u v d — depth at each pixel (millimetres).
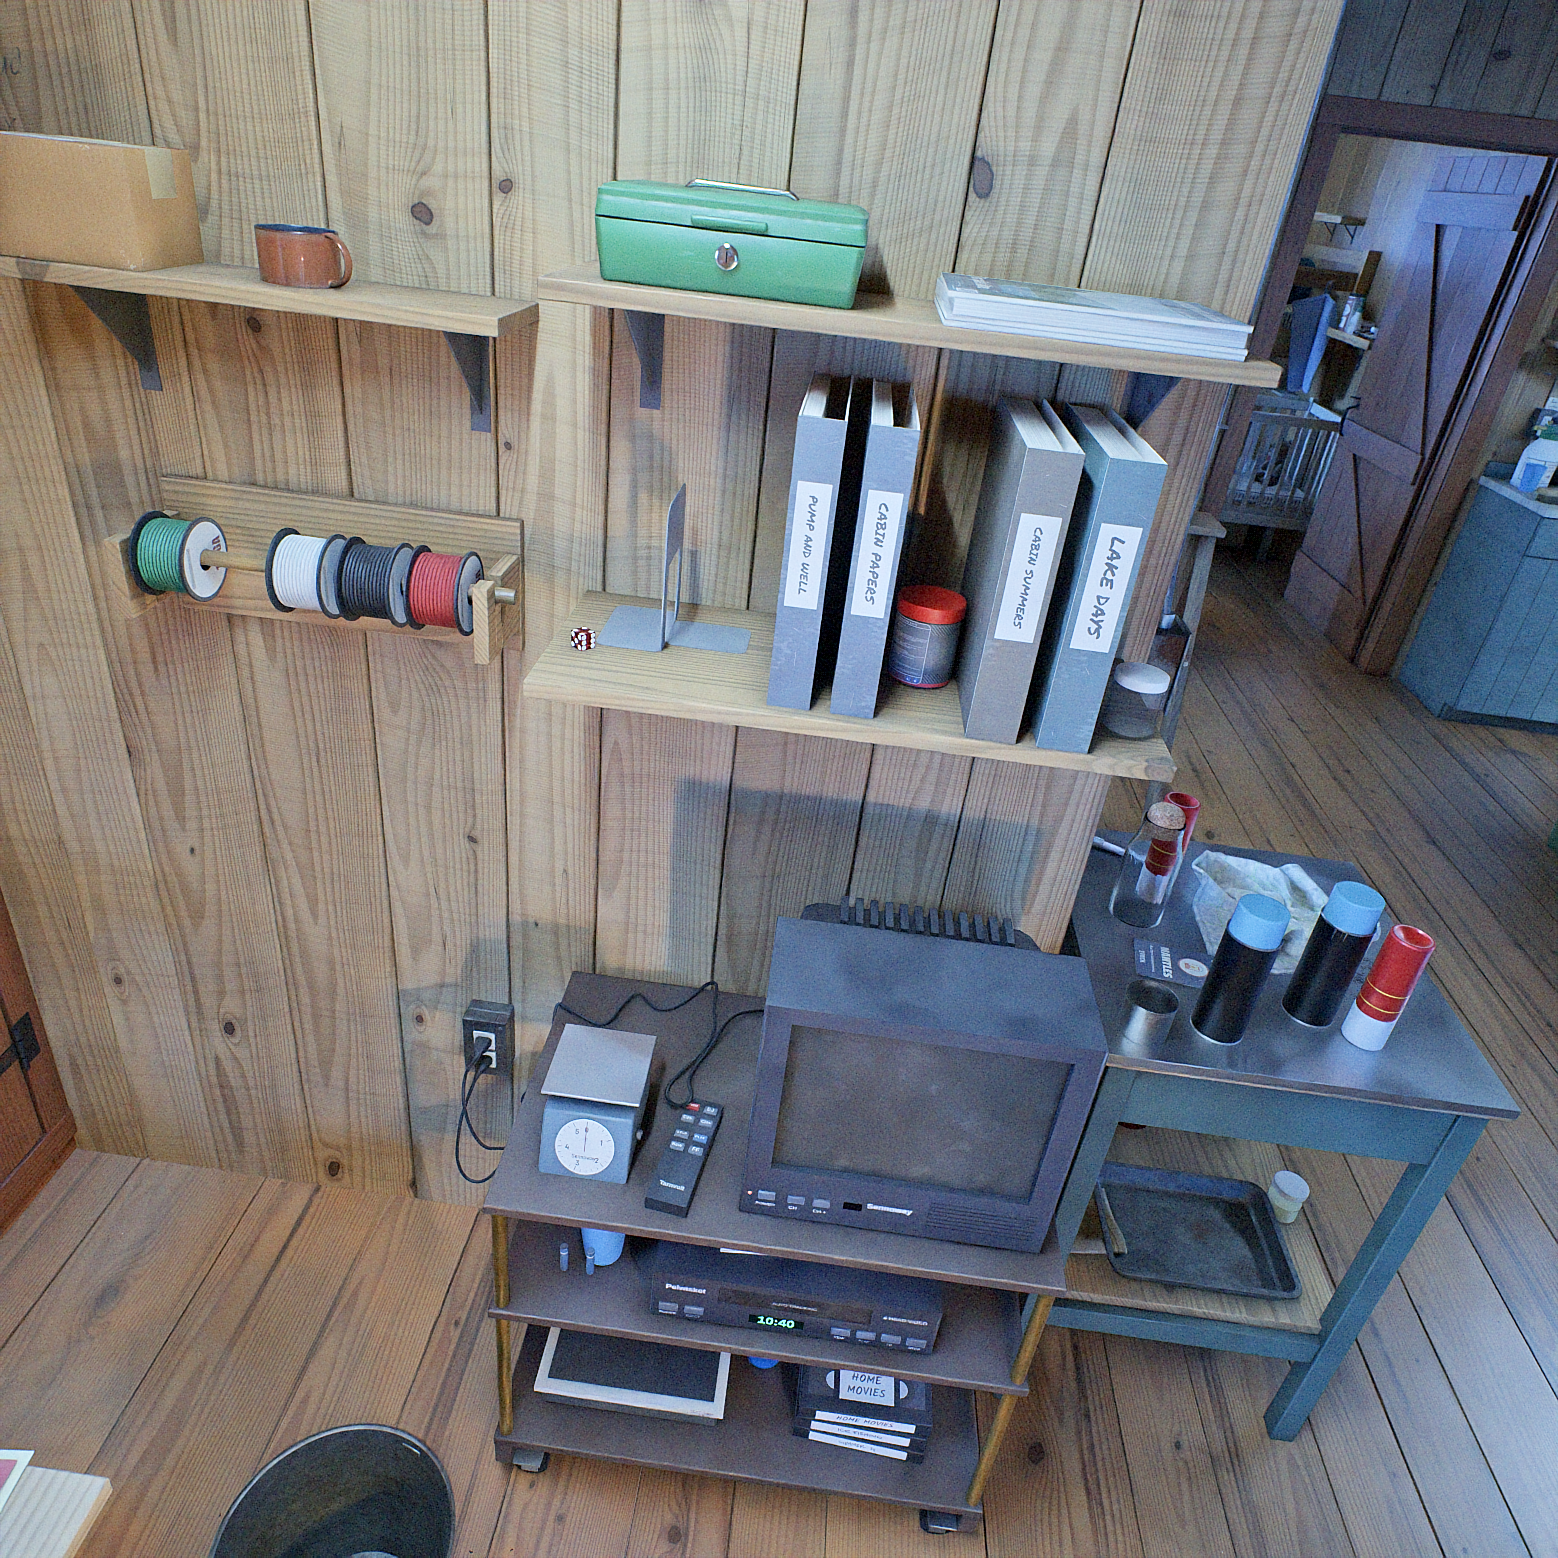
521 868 1592
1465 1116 1385
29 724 1548
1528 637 4169
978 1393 1771
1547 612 4115
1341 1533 1640
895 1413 1522
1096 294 1099
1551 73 3703
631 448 1277
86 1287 1773
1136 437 1072
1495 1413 1833
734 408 1244
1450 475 4351
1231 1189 1829
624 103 1106
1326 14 1018
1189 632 1347
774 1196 1269
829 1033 1154
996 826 1485
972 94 1075
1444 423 4393
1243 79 1049
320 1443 1390
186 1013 1801
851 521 1296
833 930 1251
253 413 1296
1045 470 975
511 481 1309
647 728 1459
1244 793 3697
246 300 1088
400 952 1693
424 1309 1799
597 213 979
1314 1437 1769
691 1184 1299
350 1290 1815
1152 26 1036
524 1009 1729
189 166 1154
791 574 1059
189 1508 1512
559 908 1623
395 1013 1759
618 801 1521
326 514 1330
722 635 1277
